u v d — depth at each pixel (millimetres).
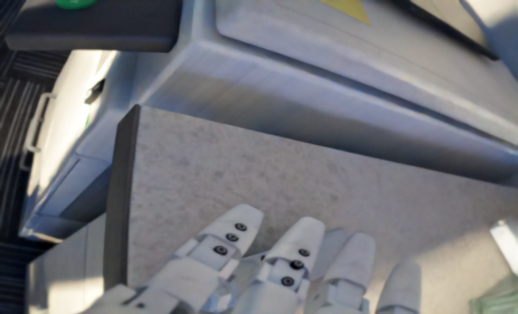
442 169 493
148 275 166
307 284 99
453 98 340
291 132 374
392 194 295
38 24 270
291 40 262
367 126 370
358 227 254
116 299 58
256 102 324
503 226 335
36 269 651
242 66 281
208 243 102
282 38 260
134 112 222
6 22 1263
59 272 458
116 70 360
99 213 609
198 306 73
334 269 115
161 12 295
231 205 216
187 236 190
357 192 275
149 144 213
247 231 111
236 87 304
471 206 352
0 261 819
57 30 268
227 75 289
